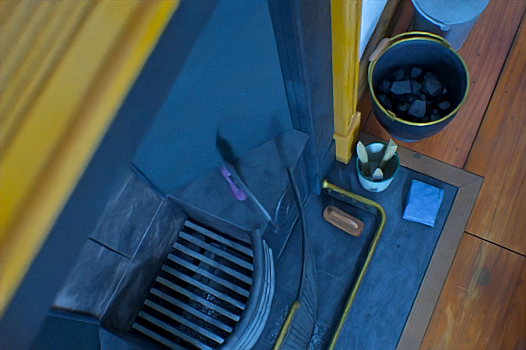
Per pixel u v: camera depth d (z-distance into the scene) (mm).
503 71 1553
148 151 943
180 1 458
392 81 1492
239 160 1132
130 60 349
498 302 1367
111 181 466
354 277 1437
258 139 1106
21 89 295
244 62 845
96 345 1037
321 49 959
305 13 796
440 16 1402
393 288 1414
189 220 1329
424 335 1369
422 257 1427
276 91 970
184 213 1282
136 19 352
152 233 1157
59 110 323
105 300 1074
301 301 961
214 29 743
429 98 1441
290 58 864
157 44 451
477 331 1354
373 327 1391
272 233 1280
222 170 990
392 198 1486
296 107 1031
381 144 1421
